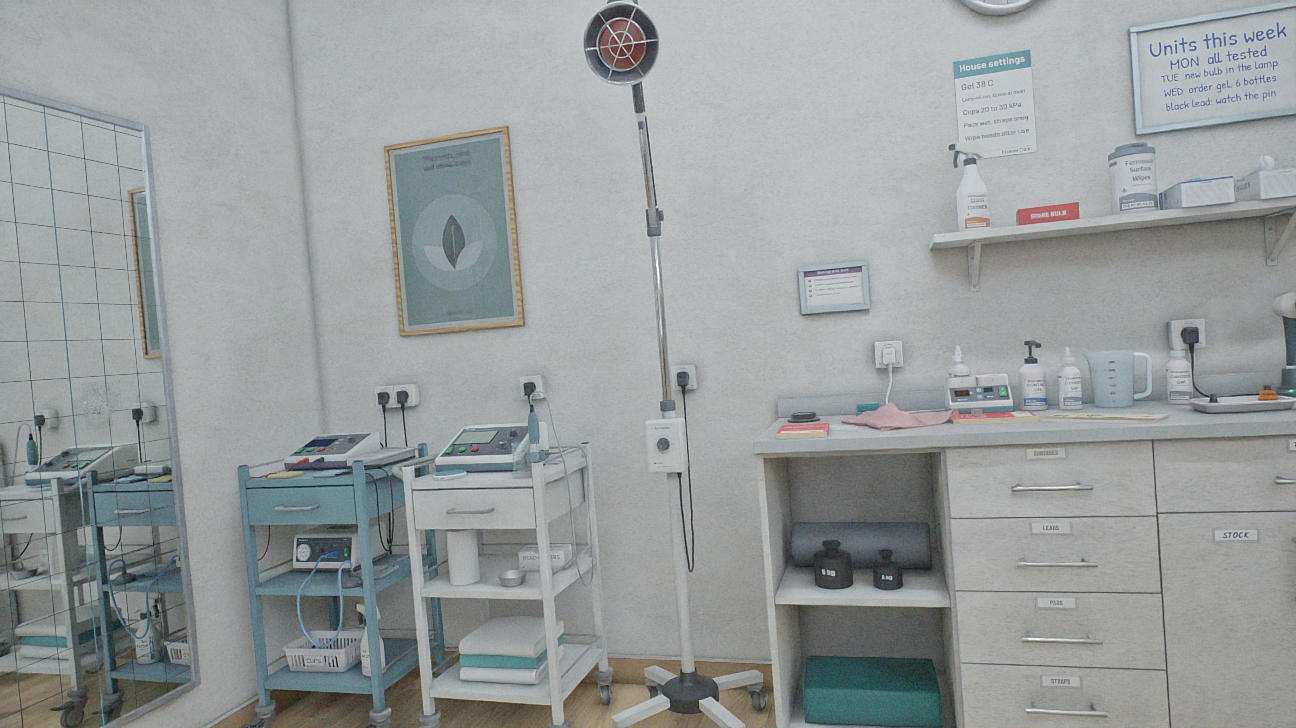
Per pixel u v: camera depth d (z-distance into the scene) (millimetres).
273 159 2884
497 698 2267
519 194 2774
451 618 2929
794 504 2526
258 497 2463
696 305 2614
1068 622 1837
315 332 3036
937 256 2397
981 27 2333
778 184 2520
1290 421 1679
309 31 2986
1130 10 2223
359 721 2606
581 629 2783
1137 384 2234
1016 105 2314
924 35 2378
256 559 2497
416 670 2968
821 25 2461
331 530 2665
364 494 2375
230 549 2576
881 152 2428
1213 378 2181
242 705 2566
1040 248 2316
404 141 2893
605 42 1962
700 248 2601
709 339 2607
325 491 2397
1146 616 1791
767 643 2598
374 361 2971
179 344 2442
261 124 2838
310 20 2982
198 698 2420
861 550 2200
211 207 2597
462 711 2621
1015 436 1833
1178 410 1971
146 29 2405
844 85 2450
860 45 2431
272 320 2825
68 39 2164
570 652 2537
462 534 2339
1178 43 2187
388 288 2940
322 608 2969
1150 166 2072
